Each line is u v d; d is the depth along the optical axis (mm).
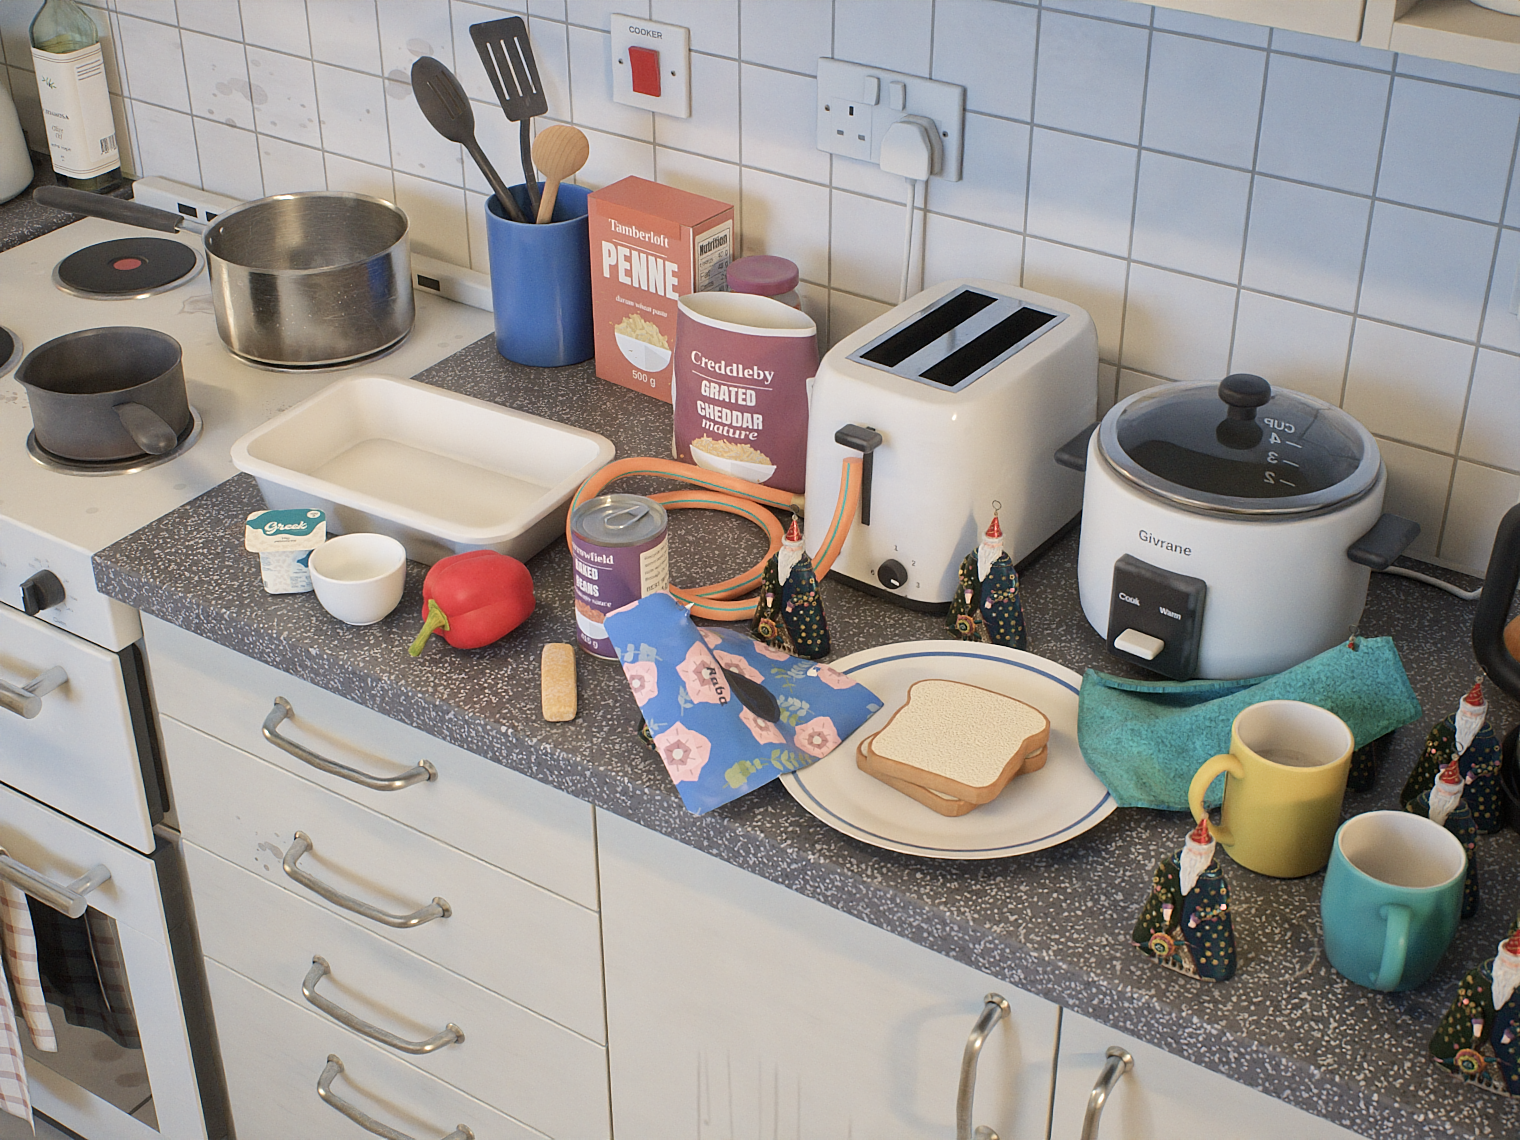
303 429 1910
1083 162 1815
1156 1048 1423
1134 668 1666
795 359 1801
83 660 1904
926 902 1432
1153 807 1490
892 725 1545
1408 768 1558
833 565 1756
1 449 1989
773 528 1818
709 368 1829
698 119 2024
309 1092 2090
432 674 1660
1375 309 1726
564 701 1604
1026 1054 1496
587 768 1564
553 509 1772
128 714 1919
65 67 2393
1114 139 1789
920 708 1563
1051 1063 1486
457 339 2187
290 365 2125
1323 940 1384
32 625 1928
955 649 1654
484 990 1840
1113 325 1870
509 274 2065
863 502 1704
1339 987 1363
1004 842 1462
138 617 1889
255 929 2009
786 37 1927
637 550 1623
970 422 1647
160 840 2040
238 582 1773
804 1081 1649
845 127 1921
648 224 1960
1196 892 1345
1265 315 1784
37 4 2489
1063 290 1883
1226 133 1731
